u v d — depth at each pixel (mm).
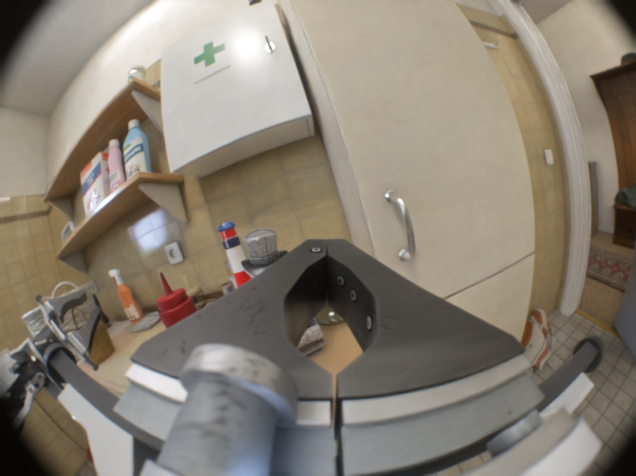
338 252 82
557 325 661
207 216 633
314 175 618
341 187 505
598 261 721
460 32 226
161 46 474
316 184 624
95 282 678
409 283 57
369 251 357
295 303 60
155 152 580
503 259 315
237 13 347
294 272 65
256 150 562
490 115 264
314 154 606
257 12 351
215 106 413
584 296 637
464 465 329
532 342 589
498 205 295
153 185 478
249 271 250
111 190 452
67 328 274
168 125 414
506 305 337
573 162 501
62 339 94
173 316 197
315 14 226
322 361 275
